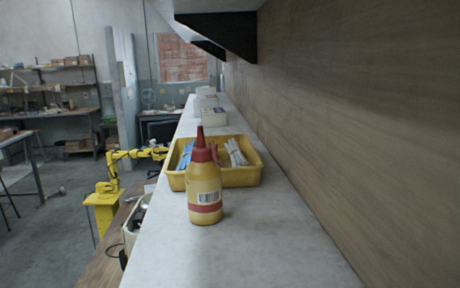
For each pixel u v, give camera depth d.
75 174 4.469
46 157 5.393
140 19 5.042
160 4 0.508
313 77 0.328
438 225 0.156
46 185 4.096
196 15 0.622
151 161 4.901
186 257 0.284
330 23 0.275
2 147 2.874
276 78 0.495
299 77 0.376
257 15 0.622
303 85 0.362
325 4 0.283
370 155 0.221
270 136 0.569
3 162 5.015
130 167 4.495
